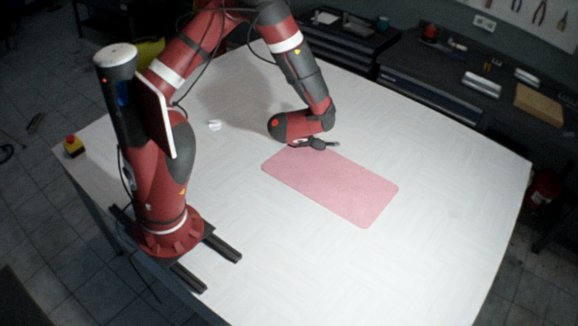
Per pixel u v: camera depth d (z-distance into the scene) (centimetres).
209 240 99.6
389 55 197.8
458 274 98.8
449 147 141.1
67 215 204.2
